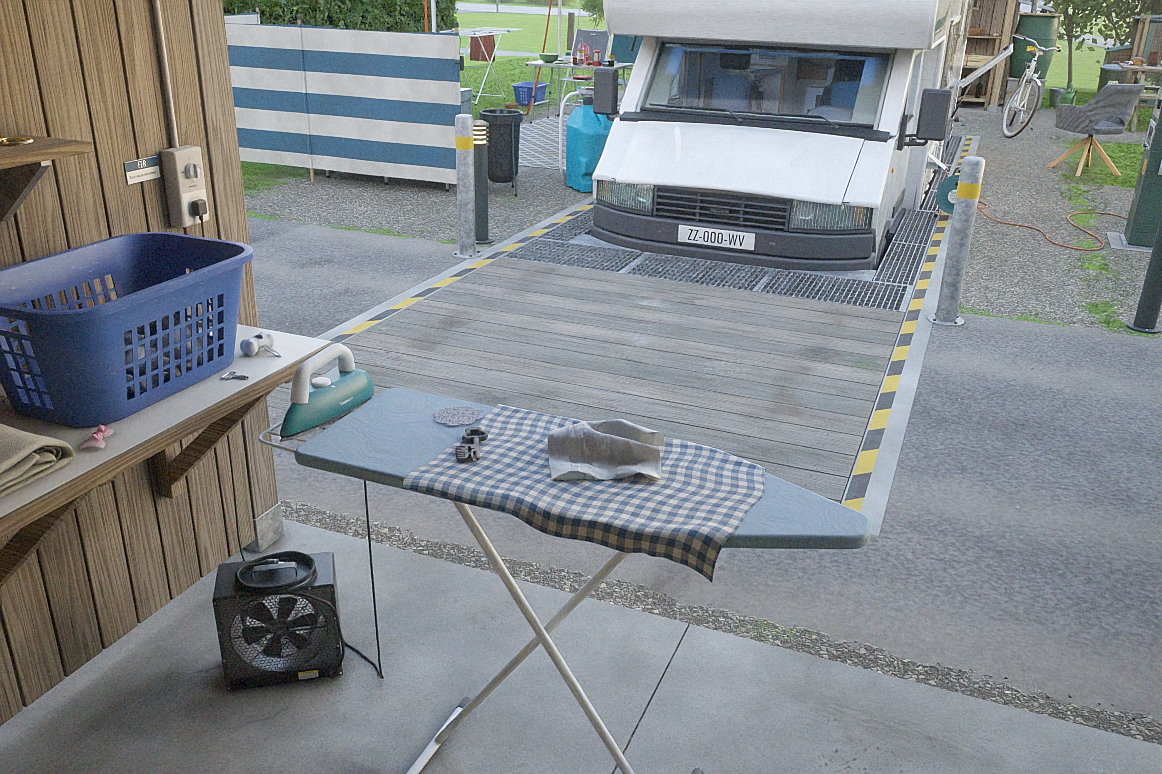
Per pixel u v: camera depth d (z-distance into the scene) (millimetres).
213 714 2548
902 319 5590
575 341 5148
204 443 2643
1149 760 2472
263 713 2555
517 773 2385
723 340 5211
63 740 2452
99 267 2329
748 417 4322
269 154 8633
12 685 2425
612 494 1855
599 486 1884
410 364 4802
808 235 6417
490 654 2794
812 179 6425
